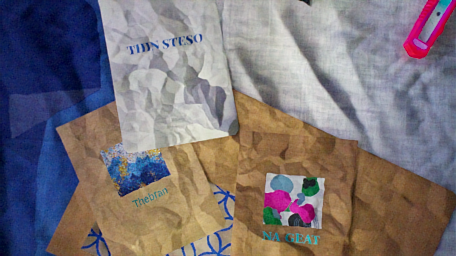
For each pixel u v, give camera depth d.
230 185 0.421
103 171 0.420
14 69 0.428
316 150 0.420
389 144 0.423
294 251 0.417
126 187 0.419
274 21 0.428
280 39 0.427
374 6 0.428
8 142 0.425
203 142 0.422
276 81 0.426
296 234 0.418
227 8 0.429
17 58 0.429
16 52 0.429
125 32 0.427
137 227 0.418
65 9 0.430
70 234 0.420
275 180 0.420
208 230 0.417
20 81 0.428
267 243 0.417
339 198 0.418
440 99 0.424
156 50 0.425
